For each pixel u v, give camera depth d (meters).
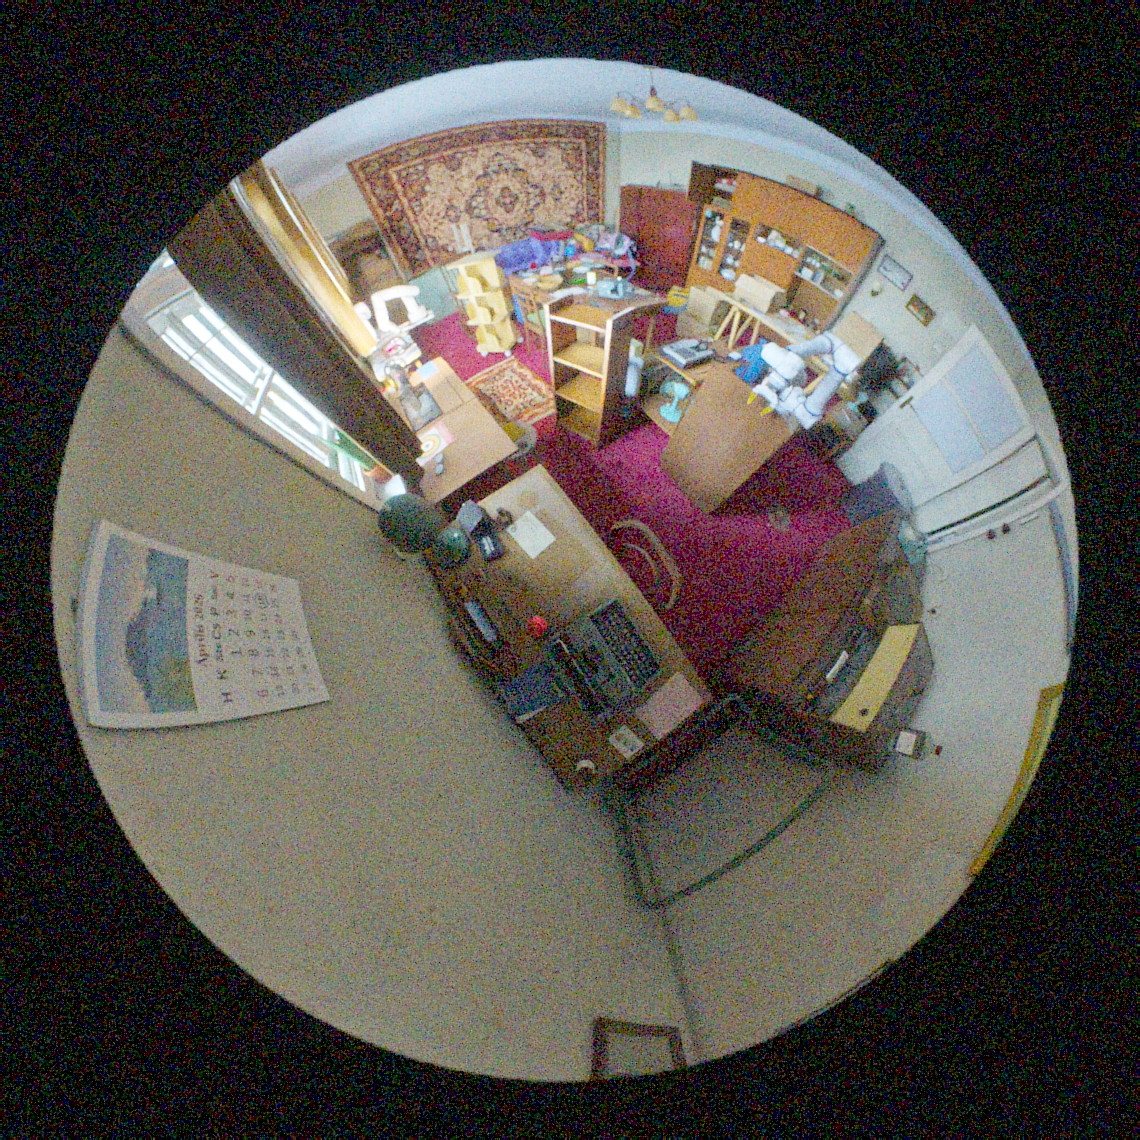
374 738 0.302
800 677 0.695
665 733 0.737
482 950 0.113
